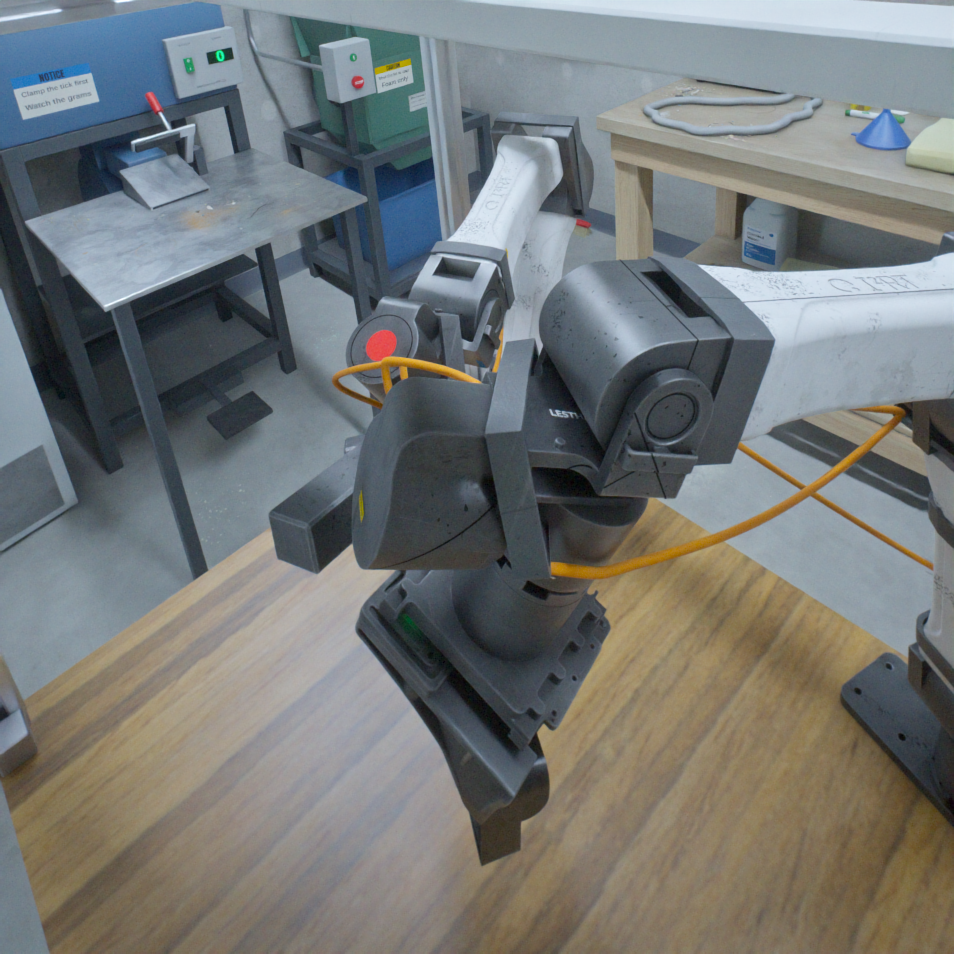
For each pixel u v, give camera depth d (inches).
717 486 72.60
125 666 26.91
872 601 60.42
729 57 6.76
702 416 10.83
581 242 122.16
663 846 20.87
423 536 10.65
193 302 102.99
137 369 56.88
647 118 76.40
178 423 87.03
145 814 22.50
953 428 15.66
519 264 31.77
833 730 23.32
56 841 22.01
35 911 45.54
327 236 122.41
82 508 75.78
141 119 74.77
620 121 76.25
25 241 90.00
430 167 120.05
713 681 24.96
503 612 12.64
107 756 24.11
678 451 10.92
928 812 21.18
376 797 22.48
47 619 64.21
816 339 11.80
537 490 11.33
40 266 70.75
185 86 76.35
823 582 62.29
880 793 21.68
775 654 25.66
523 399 11.44
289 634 27.61
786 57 6.37
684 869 20.36
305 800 22.54
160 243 62.06
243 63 105.68
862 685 24.13
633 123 75.23
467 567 11.27
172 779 23.34
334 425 84.78
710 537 13.81
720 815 21.45
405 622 13.67
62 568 69.06
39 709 25.68
